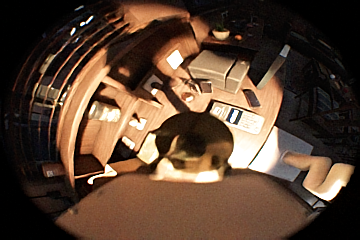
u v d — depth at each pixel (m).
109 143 0.310
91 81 0.149
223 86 0.338
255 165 0.426
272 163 0.392
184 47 0.375
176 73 0.463
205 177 0.336
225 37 0.431
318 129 0.613
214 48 0.568
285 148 0.382
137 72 0.352
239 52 0.497
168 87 0.459
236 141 0.331
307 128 0.706
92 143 0.339
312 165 0.147
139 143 0.452
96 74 0.149
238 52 0.502
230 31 0.418
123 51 0.148
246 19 0.382
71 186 0.156
